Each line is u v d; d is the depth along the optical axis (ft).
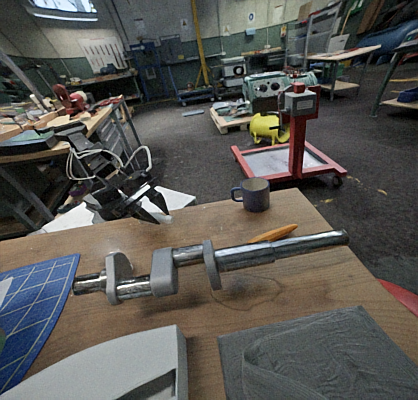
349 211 5.999
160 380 1.114
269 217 2.176
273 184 7.525
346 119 11.482
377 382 1.169
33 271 1.999
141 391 1.107
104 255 2.056
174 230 2.206
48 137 4.991
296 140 5.996
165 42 21.207
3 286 1.598
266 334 1.323
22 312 1.704
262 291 1.568
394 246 4.917
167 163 9.996
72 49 20.863
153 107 19.893
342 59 12.854
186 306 1.551
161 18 20.244
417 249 4.818
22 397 1.174
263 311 1.451
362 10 22.421
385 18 21.728
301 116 5.597
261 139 10.768
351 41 23.480
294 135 5.900
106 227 2.390
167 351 1.140
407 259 4.648
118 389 1.082
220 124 12.058
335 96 15.269
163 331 1.221
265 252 1.420
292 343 1.263
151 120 16.342
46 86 22.094
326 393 1.140
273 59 21.652
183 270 1.805
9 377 1.441
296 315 1.400
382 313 1.366
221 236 2.054
